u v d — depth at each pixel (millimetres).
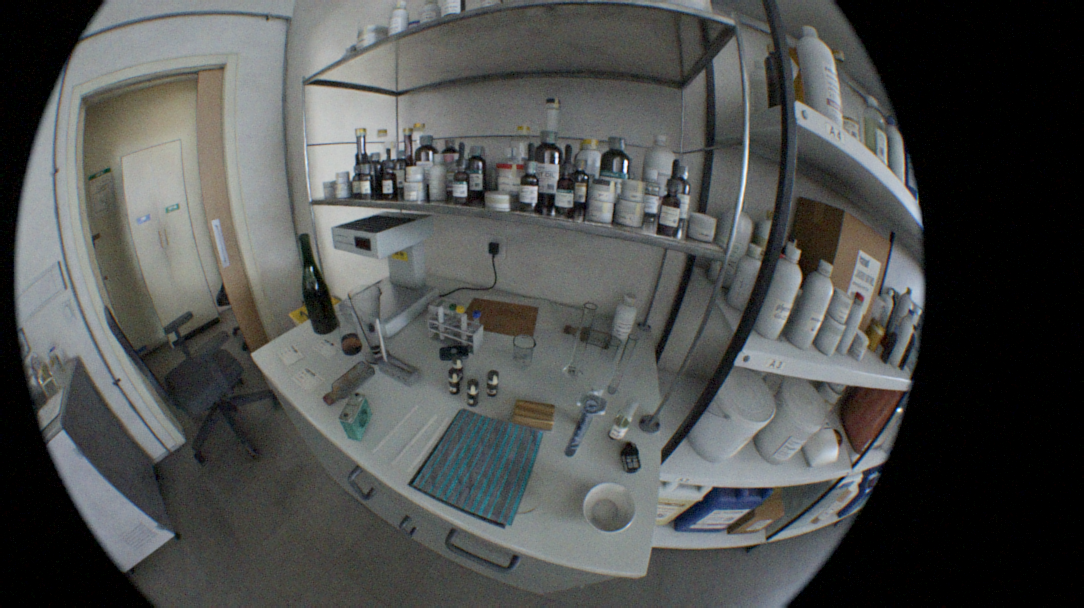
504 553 328
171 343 1586
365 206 579
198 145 895
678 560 491
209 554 361
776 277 278
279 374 558
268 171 1333
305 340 696
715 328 657
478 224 968
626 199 363
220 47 718
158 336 1575
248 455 959
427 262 1151
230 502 693
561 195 407
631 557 204
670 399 660
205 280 1932
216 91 863
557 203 418
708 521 468
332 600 442
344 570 595
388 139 1016
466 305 904
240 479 842
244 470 901
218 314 2107
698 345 706
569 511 304
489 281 1034
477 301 926
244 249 1293
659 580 440
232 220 1215
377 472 372
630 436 418
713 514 451
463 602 529
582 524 278
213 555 370
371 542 751
